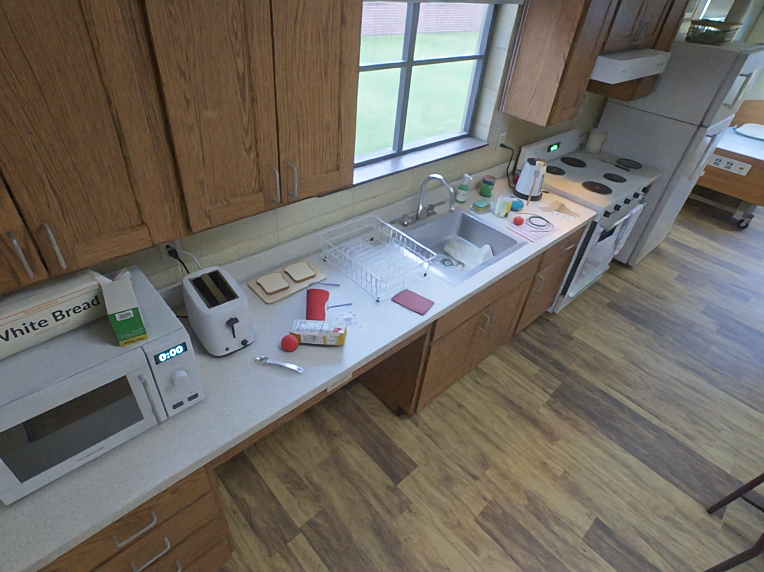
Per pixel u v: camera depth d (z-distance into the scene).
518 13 2.141
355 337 1.578
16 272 0.922
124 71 0.873
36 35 0.766
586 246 2.725
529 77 2.244
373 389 2.418
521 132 2.755
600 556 1.859
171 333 1.128
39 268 0.948
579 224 2.428
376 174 2.023
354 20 1.171
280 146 1.215
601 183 2.811
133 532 1.172
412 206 2.317
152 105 0.958
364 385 2.480
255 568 1.716
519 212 2.474
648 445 2.321
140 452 1.164
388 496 1.990
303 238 1.888
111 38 0.832
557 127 3.069
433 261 2.269
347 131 1.353
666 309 3.295
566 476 2.140
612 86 2.941
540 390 2.561
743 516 2.058
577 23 1.988
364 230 2.144
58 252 0.923
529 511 1.987
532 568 1.800
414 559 1.790
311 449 2.143
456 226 2.465
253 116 1.121
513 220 2.334
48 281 1.069
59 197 0.914
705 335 3.090
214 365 1.421
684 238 4.238
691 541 1.944
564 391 2.570
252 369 1.421
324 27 1.131
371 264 1.905
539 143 2.873
